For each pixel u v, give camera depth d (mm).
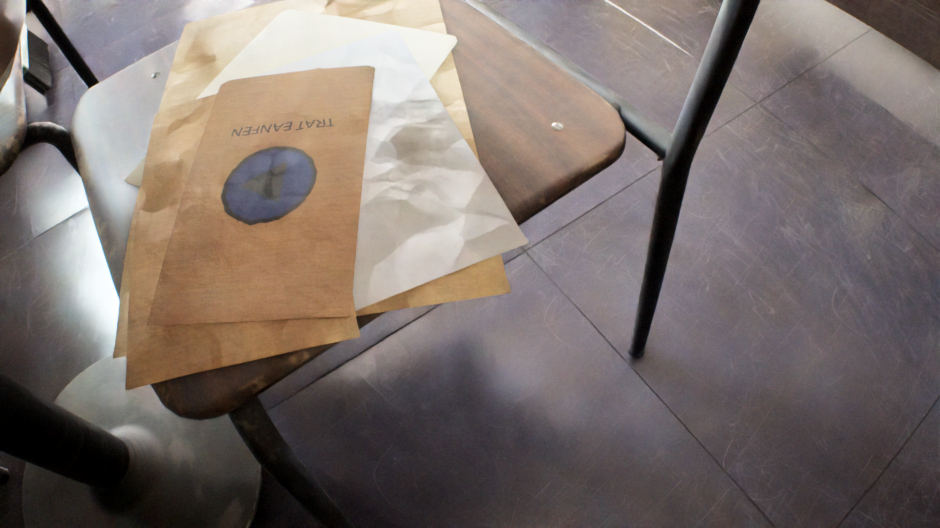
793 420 716
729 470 686
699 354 782
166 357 321
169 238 370
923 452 667
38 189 1038
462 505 683
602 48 1178
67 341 832
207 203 383
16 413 463
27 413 480
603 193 954
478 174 387
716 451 702
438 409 758
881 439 686
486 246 355
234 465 697
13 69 524
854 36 1204
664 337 800
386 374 789
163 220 379
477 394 767
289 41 491
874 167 966
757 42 1185
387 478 706
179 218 377
